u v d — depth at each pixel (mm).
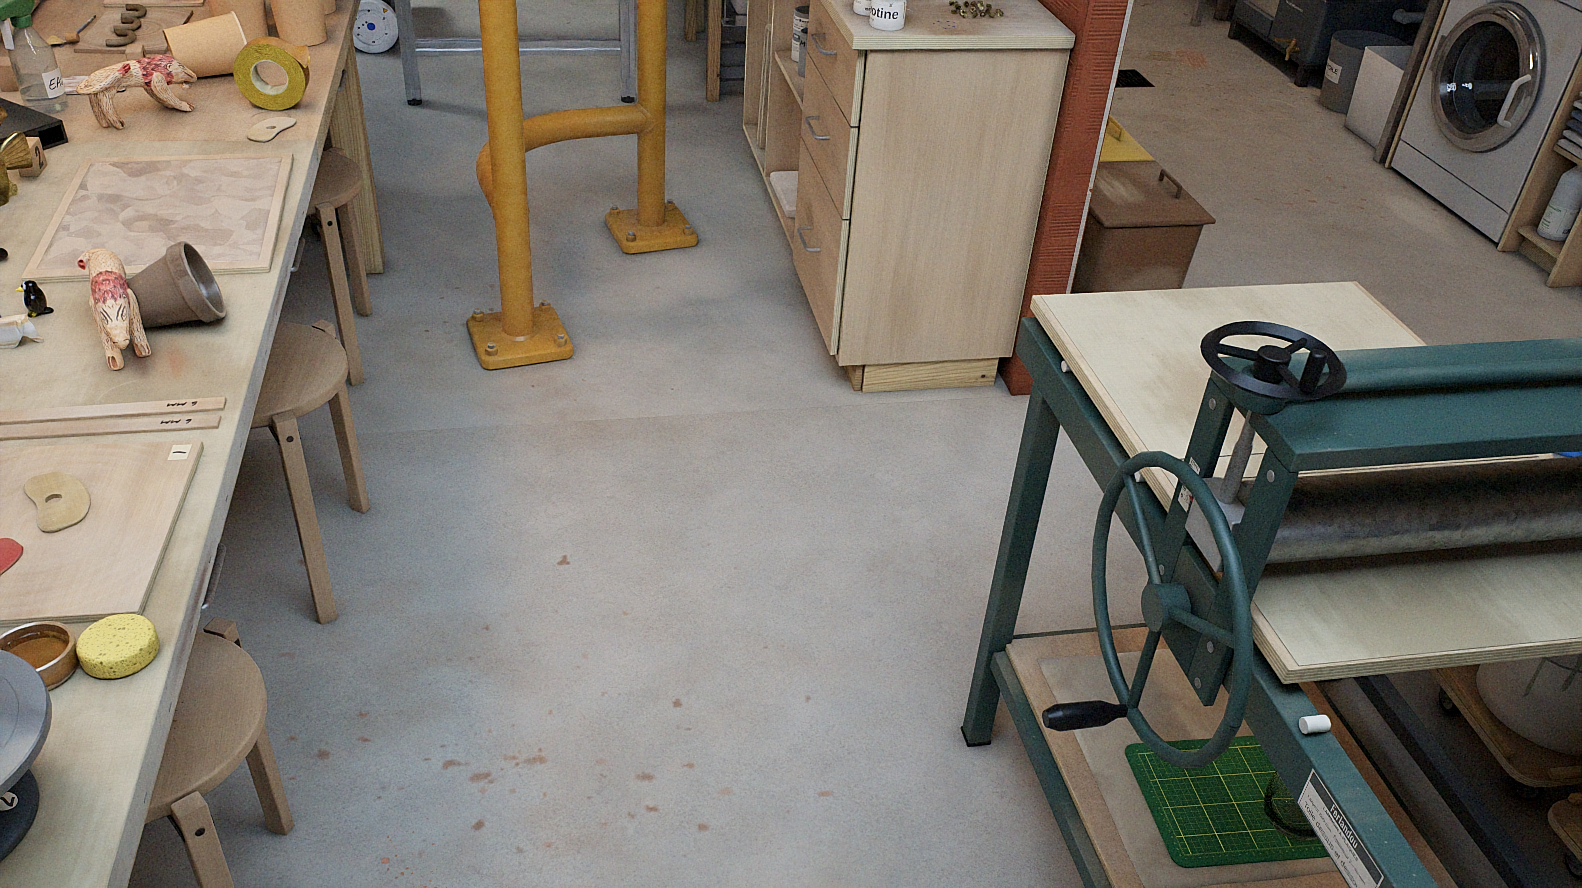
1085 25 2641
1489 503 1347
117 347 1671
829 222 2993
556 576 2540
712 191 4050
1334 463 1196
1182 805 1853
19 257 1887
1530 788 2202
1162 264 3083
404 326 3273
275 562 2524
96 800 1125
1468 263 3952
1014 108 2765
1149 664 1441
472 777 2127
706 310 3434
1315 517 1309
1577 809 2092
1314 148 4655
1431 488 1343
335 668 2306
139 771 1154
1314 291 1904
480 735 2200
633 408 3035
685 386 3126
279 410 2161
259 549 2552
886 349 3075
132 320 1679
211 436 1562
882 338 3054
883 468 2901
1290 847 1805
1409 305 3703
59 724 1190
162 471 1484
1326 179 4427
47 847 1084
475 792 2102
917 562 2641
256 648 2334
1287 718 1251
